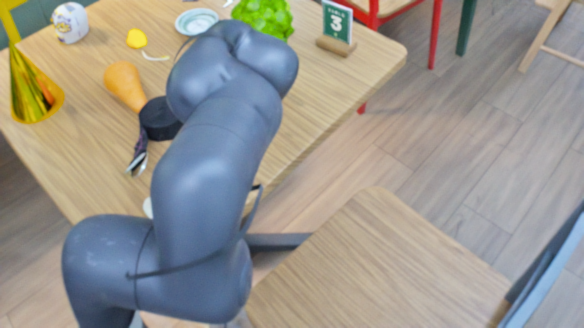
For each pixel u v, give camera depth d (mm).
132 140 915
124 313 475
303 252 1042
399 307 942
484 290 959
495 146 1811
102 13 1235
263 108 491
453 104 1981
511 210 1600
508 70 2129
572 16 2421
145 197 818
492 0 2543
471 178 1706
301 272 1007
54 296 1375
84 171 859
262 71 582
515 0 2539
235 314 410
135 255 408
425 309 936
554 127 1872
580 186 1655
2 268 1436
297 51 1105
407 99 2007
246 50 589
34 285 1399
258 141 454
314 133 920
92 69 1071
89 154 889
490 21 2404
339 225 1090
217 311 395
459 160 1767
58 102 980
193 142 405
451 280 982
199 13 1201
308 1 1259
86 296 413
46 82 964
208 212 376
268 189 844
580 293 1350
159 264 400
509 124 1892
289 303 955
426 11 2479
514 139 1834
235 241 387
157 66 1075
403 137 1855
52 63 1088
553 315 1306
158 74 1055
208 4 1257
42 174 852
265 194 843
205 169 383
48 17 1927
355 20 2432
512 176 1705
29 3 1849
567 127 1869
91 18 1220
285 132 923
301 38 1141
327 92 1003
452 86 2061
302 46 1119
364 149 1814
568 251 603
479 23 2394
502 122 1901
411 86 2065
